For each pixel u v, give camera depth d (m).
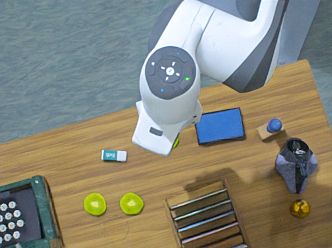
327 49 1.988
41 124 1.943
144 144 0.829
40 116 1.947
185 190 1.189
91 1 2.016
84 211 1.182
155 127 0.824
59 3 2.015
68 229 1.175
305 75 1.230
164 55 0.693
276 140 1.207
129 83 1.967
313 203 1.185
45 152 1.202
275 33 0.726
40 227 1.176
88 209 1.173
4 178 1.193
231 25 0.739
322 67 1.977
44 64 1.978
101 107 1.953
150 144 0.827
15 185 1.156
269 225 1.177
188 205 1.148
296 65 1.234
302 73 1.231
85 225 1.177
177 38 0.711
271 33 0.726
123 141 1.206
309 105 1.219
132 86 1.965
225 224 1.144
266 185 1.191
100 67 1.976
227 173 1.195
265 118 1.215
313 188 1.190
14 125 1.942
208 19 0.739
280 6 0.714
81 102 1.956
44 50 1.986
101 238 1.172
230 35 0.733
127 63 1.979
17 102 1.955
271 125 1.131
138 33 1.997
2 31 1.998
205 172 1.195
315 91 1.225
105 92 1.961
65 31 1.998
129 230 1.175
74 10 2.011
